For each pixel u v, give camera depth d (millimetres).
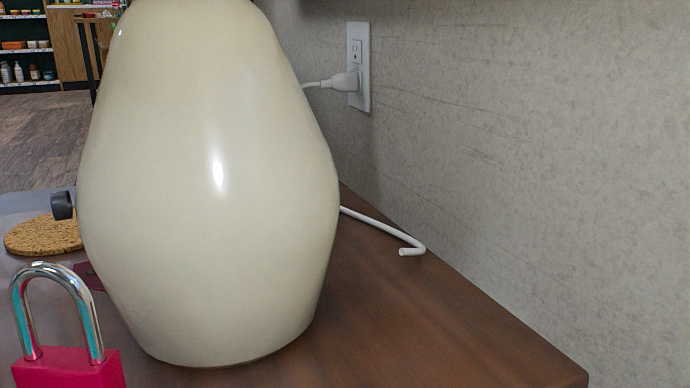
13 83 5277
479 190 464
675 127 283
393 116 601
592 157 340
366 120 675
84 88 5577
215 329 260
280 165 248
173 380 275
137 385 271
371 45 628
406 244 430
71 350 218
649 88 295
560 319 391
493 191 445
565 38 346
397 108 589
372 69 635
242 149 238
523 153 402
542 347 296
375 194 683
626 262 327
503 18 401
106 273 254
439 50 491
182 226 230
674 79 280
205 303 249
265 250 246
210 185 232
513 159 414
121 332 317
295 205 253
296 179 254
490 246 461
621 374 344
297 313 287
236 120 238
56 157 2905
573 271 371
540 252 401
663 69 285
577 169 354
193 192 230
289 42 949
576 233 363
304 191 258
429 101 521
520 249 423
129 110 235
